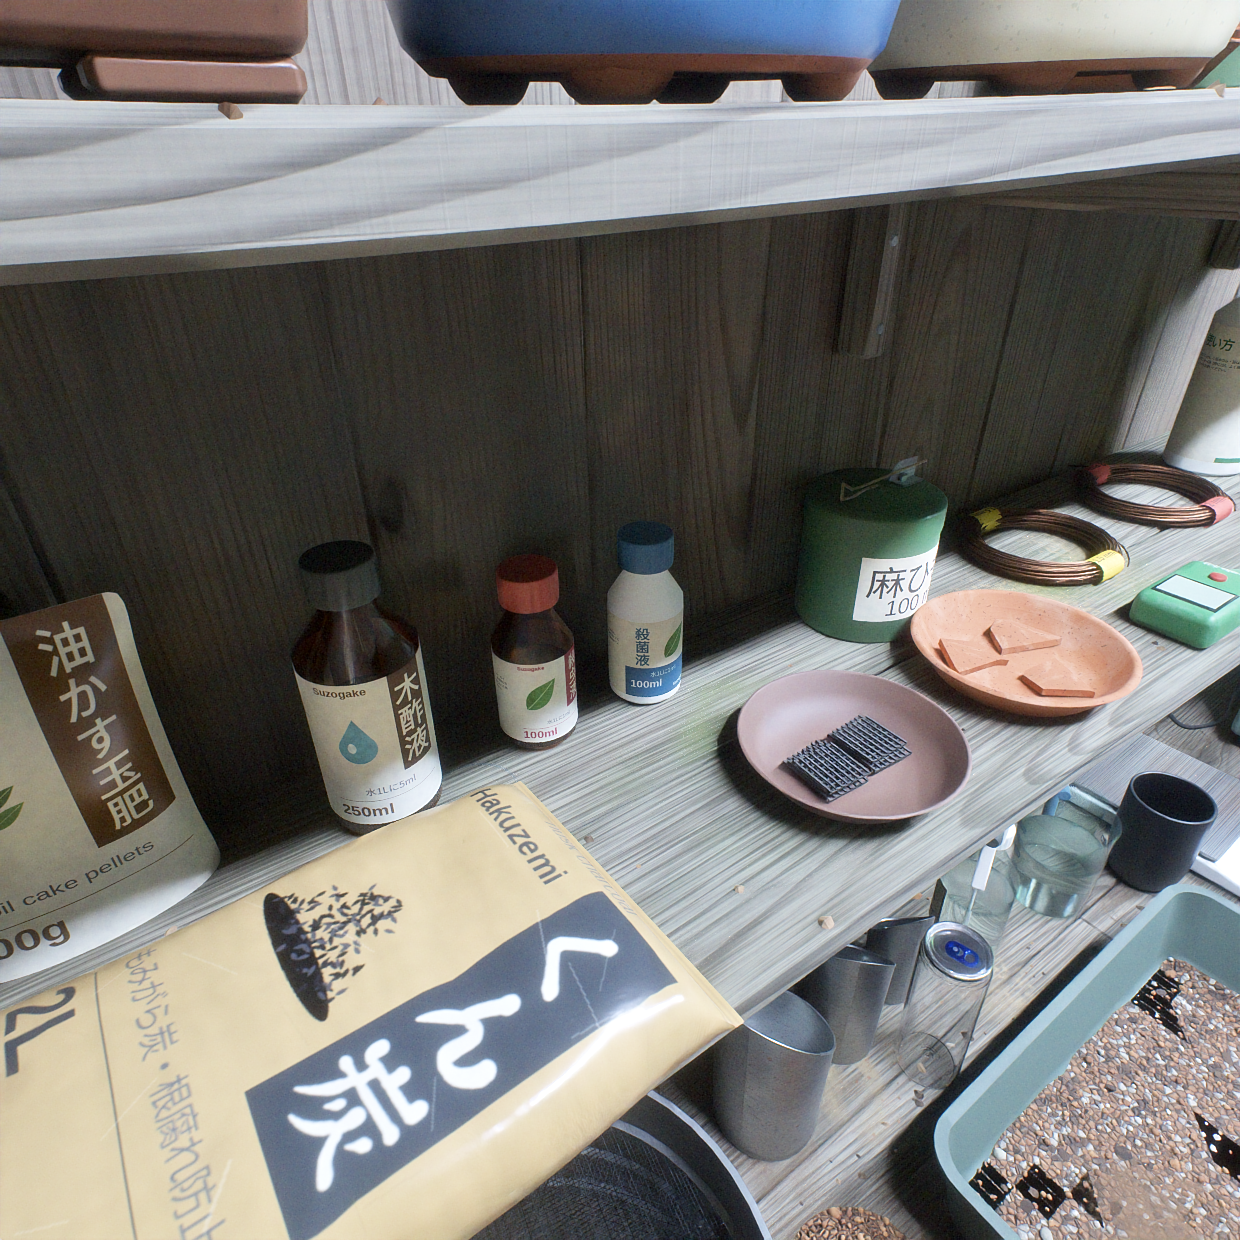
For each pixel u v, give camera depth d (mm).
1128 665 529
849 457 652
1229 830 963
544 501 496
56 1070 283
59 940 375
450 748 498
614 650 518
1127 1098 737
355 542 392
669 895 403
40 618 332
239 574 410
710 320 513
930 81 385
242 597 416
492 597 506
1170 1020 799
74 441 348
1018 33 323
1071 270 718
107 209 119
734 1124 691
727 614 628
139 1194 249
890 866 417
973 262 638
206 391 368
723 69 233
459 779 474
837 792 455
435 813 394
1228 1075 754
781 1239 652
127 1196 248
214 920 342
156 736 374
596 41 217
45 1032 296
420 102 368
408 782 424
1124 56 333
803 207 193
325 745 406
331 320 386
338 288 380
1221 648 582
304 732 470
